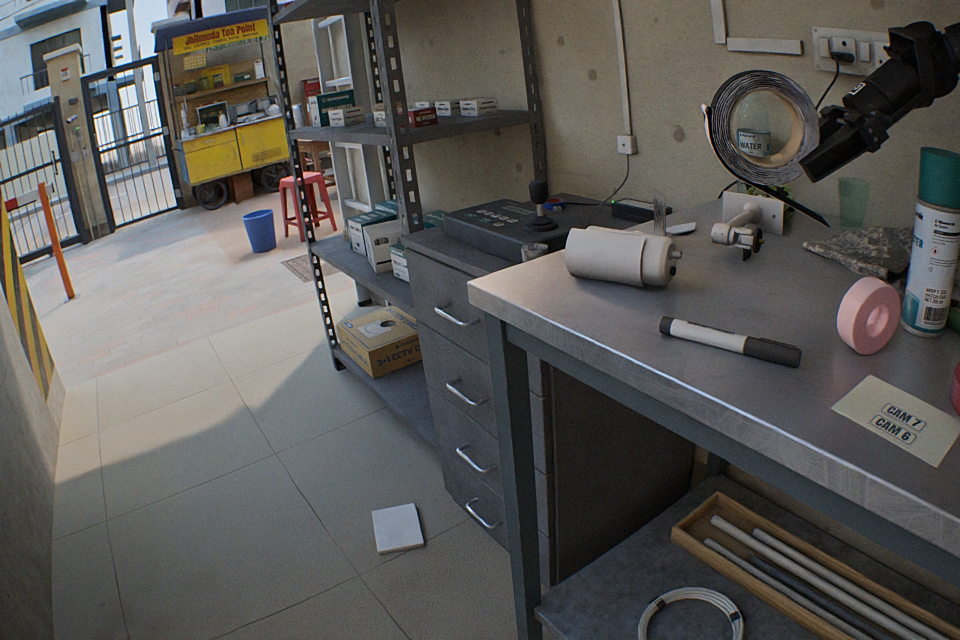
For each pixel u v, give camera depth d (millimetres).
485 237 1036
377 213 1901
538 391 947
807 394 405
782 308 545
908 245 589
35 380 1867
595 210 1238
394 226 1704
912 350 427
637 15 1036
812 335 486
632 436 1114
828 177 814
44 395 1936
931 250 410
